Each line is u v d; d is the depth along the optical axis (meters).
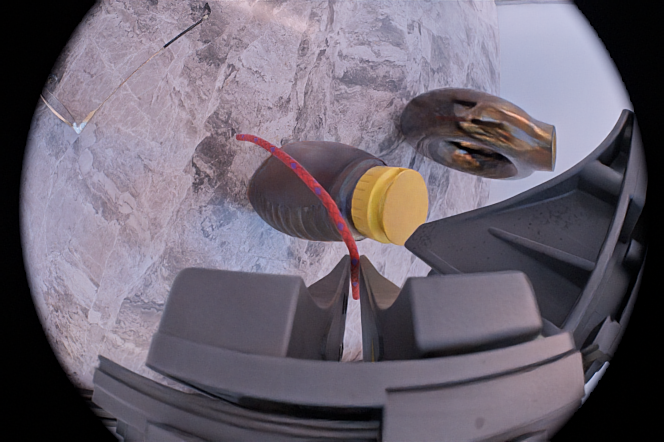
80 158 0.142
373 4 0.285
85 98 0.134
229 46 0.201
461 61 0.430
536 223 0.084
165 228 0.200
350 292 0.345
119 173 0.167
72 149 0.136
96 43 0.125
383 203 0.142
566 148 0.437
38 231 0.120
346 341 0.360
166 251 0.202
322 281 0.099
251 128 0.232
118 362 0.174
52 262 0.131
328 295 0.084
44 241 0.125
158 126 0.181
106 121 0.152
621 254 0.057
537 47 0.473
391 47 0.316
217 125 0.213
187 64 0.183
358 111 0.302
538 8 0.446
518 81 0.526
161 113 0.180
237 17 0.197
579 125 0.408
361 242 0.341
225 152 0.222
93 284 0.160
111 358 0.169
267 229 0.260
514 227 0.089
